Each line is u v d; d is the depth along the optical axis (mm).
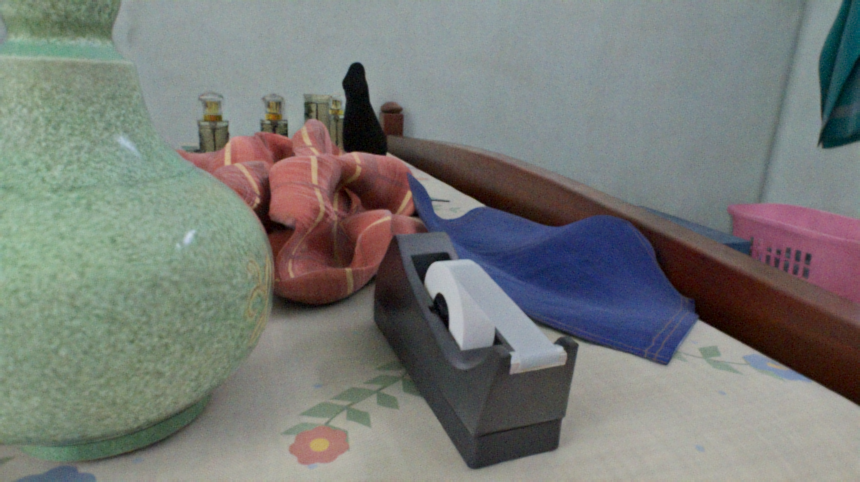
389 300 349
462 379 246
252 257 244
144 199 212
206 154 623
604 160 1917
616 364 344
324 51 1494
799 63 2053
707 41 1917
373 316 399
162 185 224
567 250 481
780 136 2141
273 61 1458
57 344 183
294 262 436
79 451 231
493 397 226
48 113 206
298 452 249
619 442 268
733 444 274
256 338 257
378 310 370
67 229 191
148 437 244
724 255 478
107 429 209
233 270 229
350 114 888
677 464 258
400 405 290
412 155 1318
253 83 1457
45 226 189
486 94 1693
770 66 2048
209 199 237
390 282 349
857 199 1883
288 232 459
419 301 303
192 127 1438
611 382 321
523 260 480
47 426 196
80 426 201
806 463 271
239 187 412
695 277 494
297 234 409
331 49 1499
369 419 274
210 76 1417
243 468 238
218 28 1391
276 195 429
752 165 2166
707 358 358
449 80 1639
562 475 245
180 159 250
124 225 201
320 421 273
